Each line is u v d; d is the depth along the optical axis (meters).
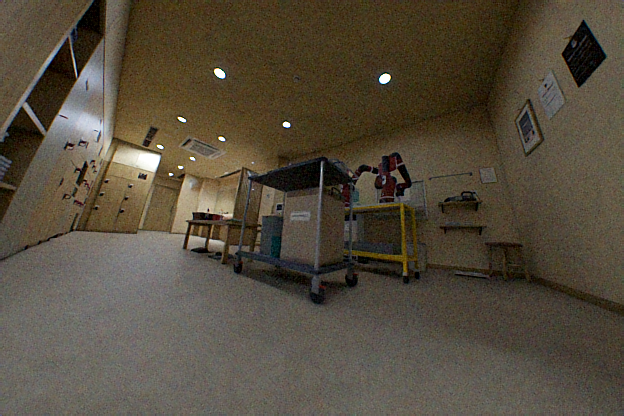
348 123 3.043
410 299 0.972
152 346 0.431
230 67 2.100
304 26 1.617
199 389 0.326
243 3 1.459
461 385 0.371
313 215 1.080
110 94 2.083
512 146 1.760
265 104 2.718
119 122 3.386
